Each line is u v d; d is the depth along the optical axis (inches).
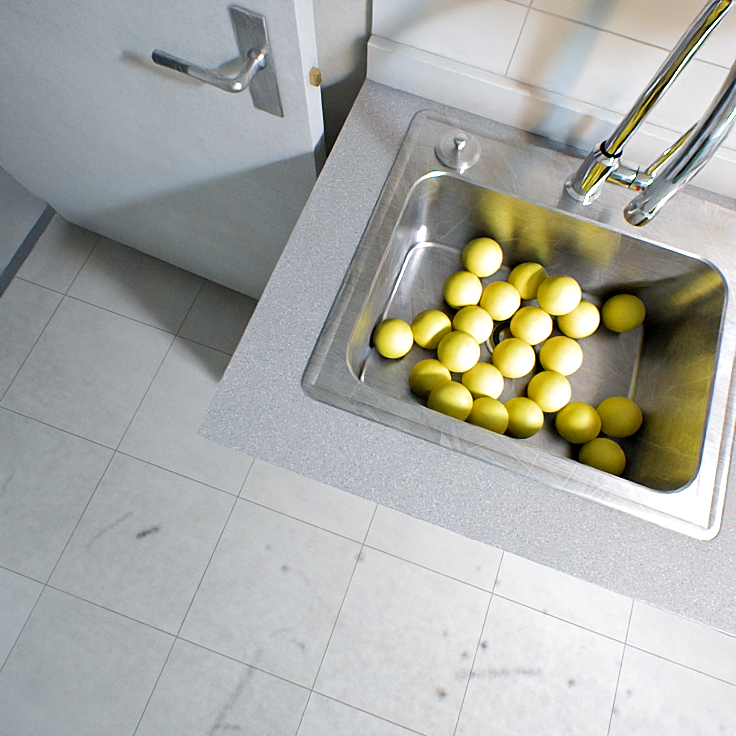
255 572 53.55
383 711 50.43
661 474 25.23
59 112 36.86
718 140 13.70
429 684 51.32
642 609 54.38
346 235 25.71
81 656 50.52
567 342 29.18
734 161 25.39
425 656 52.04
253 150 31.02
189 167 36.61
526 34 23.65
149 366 59.46
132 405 58.04
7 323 60.13
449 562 54.80
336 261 25.26
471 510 22.07
